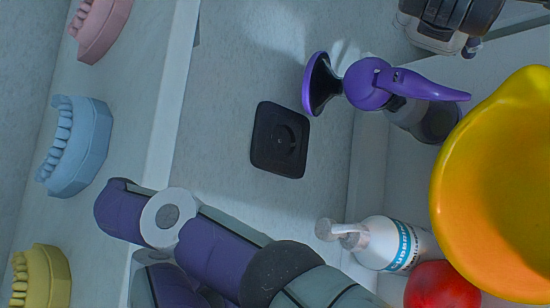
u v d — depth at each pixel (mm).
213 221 139
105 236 346
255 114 678
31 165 497
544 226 608
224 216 140
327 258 735
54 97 396
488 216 627
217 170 635
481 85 725
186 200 144
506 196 636
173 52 352
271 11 718
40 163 479
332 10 797
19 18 509
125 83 385
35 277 358
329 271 124
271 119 682
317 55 681
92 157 372
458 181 626
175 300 135
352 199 759
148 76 360
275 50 715
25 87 506
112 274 326
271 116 683
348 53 809
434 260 651
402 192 775
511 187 637
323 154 752
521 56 693
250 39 689
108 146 379
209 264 134
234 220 138
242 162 660
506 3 812
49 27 527
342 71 796
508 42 712
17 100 500
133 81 376
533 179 628
